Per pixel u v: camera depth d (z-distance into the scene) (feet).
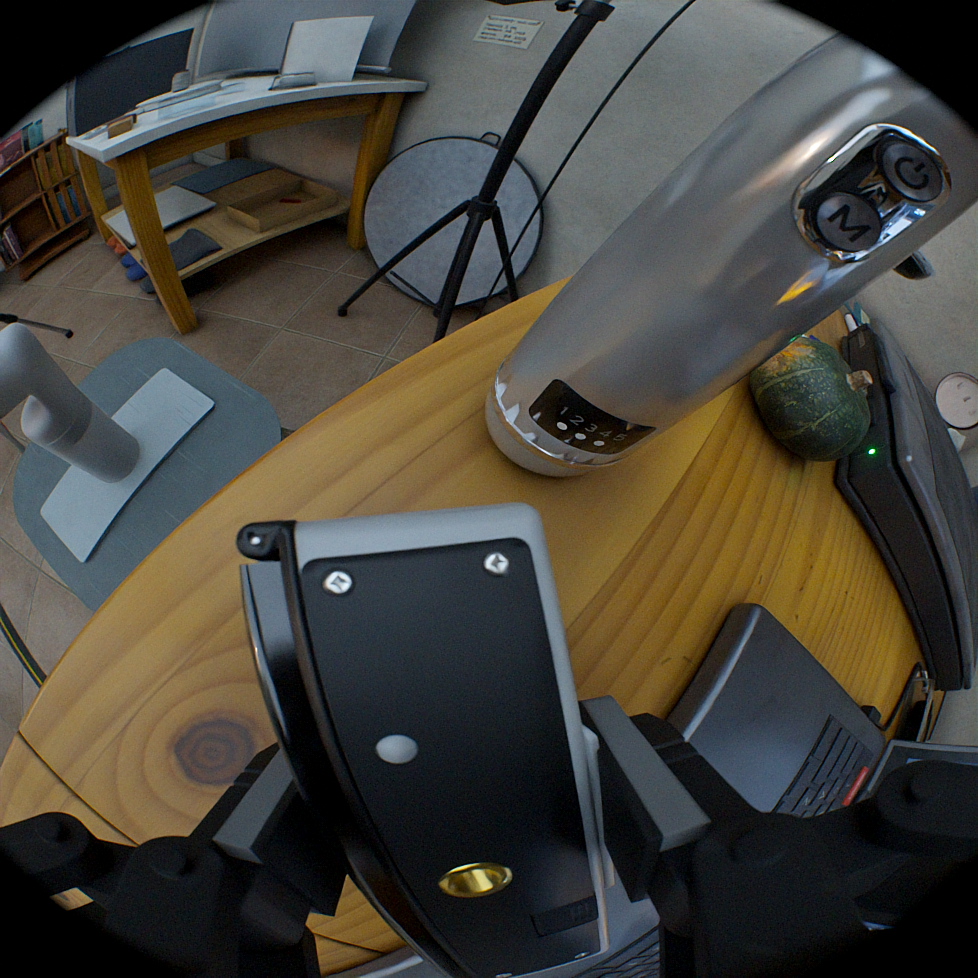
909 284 1.067
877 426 0.528
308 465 0.328
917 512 0.459
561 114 1.438
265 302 2.942
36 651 1.454
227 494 0.298
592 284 0.185
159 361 1.597
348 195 3.045
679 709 0.333
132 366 1.534
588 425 0.258
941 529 0.420
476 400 0.397
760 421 0.545
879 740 0.397
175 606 0.256
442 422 0.378
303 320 2.998
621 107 1.207
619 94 1.109
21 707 1.141
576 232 2.327
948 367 1.193
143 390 1.503
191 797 0.192
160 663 0.234
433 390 0.386
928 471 0.442
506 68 1.151
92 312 2.320
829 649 0.461
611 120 1.339
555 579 0.363
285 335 2.907
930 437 0.526
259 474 0.312
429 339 3.293
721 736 0.305
